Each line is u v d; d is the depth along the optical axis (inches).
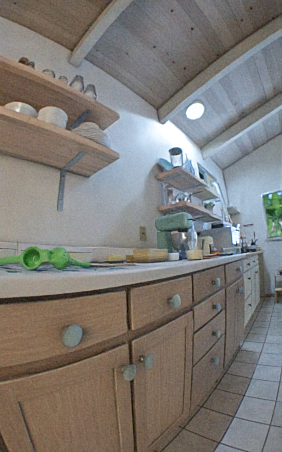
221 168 144.62
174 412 20.71
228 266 44.04
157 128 77.90
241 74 66.46
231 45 52.68
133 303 18.80
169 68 62.10
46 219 36.92
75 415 11.18
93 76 53.75
